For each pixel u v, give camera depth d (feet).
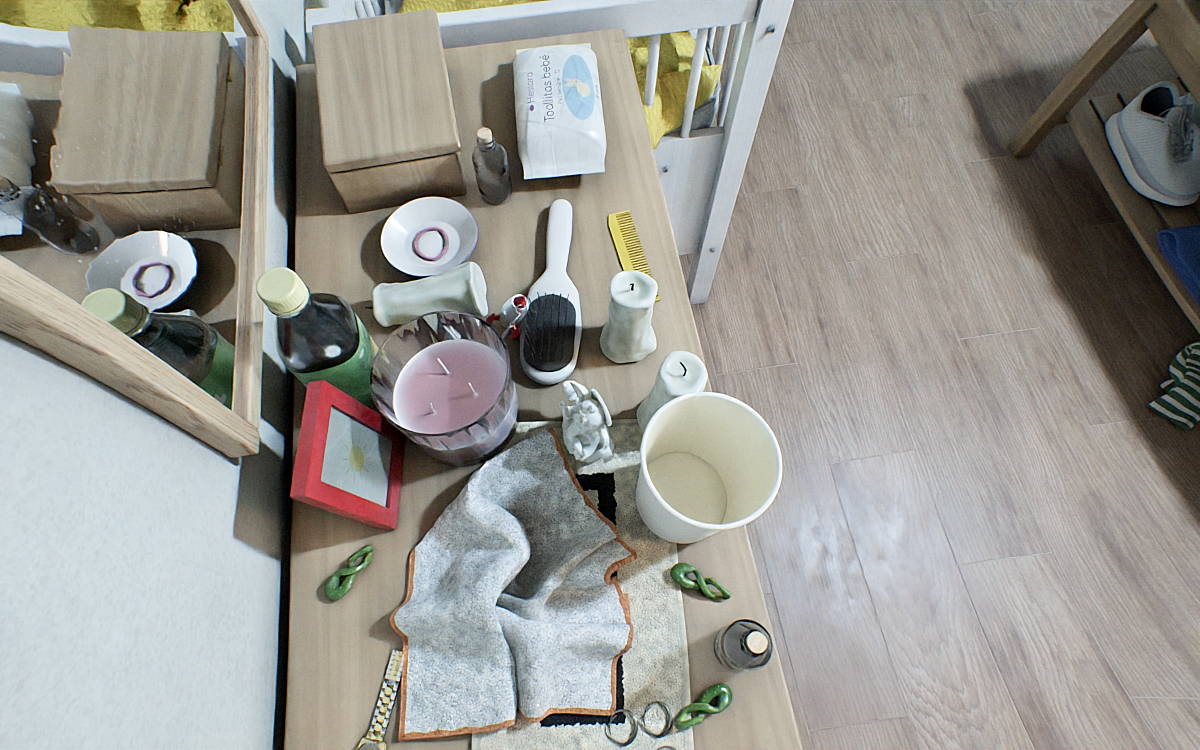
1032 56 6.795
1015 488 5.147
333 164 2.494
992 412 5.380
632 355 2.436
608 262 2.657
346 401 2.065
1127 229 6.020
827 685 4.628
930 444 5.279
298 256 2.672
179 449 1.768
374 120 2.563
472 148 2.878
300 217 2.743
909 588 4.869
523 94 2.770
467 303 2.410
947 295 5.786
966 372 5.512
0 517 1.255
